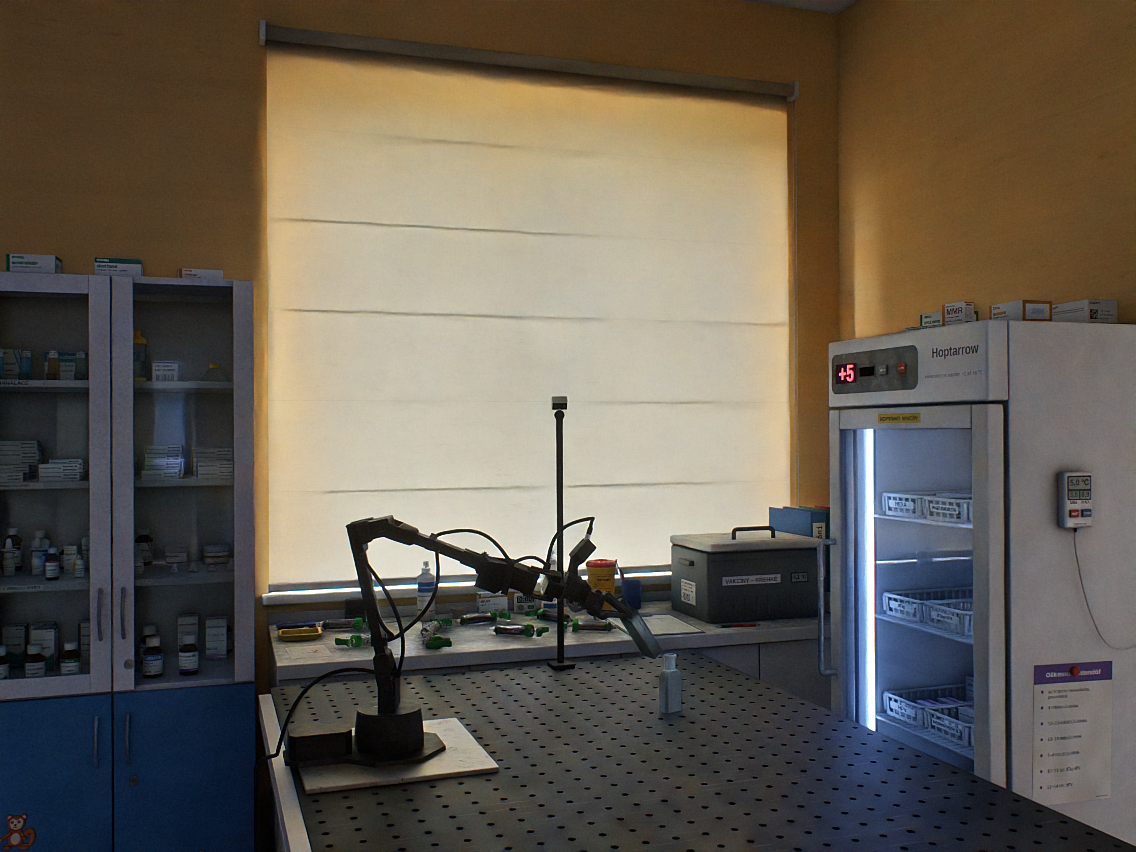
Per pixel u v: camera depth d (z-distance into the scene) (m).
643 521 3.559
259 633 3.180
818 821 1.649
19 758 2.571
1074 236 2.765
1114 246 2.641
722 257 3.663
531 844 1.563
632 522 3.546
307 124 3.222
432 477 3.333
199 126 3.134
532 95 3.450
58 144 3.013
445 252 3.353
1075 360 2.220
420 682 2.579
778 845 1.554
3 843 2.559
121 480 2.647
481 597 3.285
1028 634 2.177
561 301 3.475
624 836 1.592
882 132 3.571
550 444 3.457
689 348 3.619
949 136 3.241
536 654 2.831
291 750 1.911
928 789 1.792
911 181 3.421
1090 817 2.226
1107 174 2.661
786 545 3.221
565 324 3.478
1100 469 2.240
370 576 2.007
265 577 3.186
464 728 2.142
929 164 3.333
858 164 3.707
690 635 2.977
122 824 2.644
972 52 3.139
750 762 1.944
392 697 1.960
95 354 2.630
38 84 2.997
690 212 3.626
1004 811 1.687
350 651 2.780
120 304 2.649
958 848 1.539
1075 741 2.214
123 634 2.630
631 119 3.560
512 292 3.422
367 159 3.278
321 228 3.231
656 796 1.766
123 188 3.067
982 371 2.163
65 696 2.620
